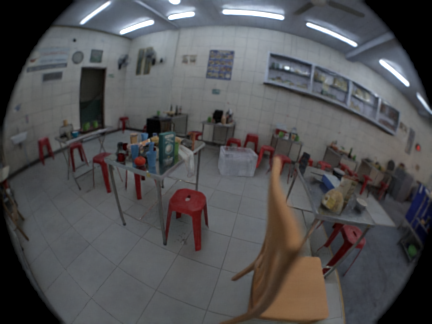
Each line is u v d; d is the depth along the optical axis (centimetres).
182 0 167.7
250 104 350.9
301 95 307.7
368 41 116.9
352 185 81.7
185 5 187.9
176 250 123.9
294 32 235.3
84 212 130.6
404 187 221.9
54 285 43.9
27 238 55.0
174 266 108.4
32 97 122.0
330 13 111.8
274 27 241.9
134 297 73.6
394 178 245.6
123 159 100.5
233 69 326.8
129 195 179.7
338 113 292.6
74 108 260.3
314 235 155.4
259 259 76.5
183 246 129.5
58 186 149.9
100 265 86.1
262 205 204.6
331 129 313.6
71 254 80.0
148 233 134.3
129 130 473.4
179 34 311.7
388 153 266.2
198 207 117.3
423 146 178.1
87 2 76.7
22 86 80.1
